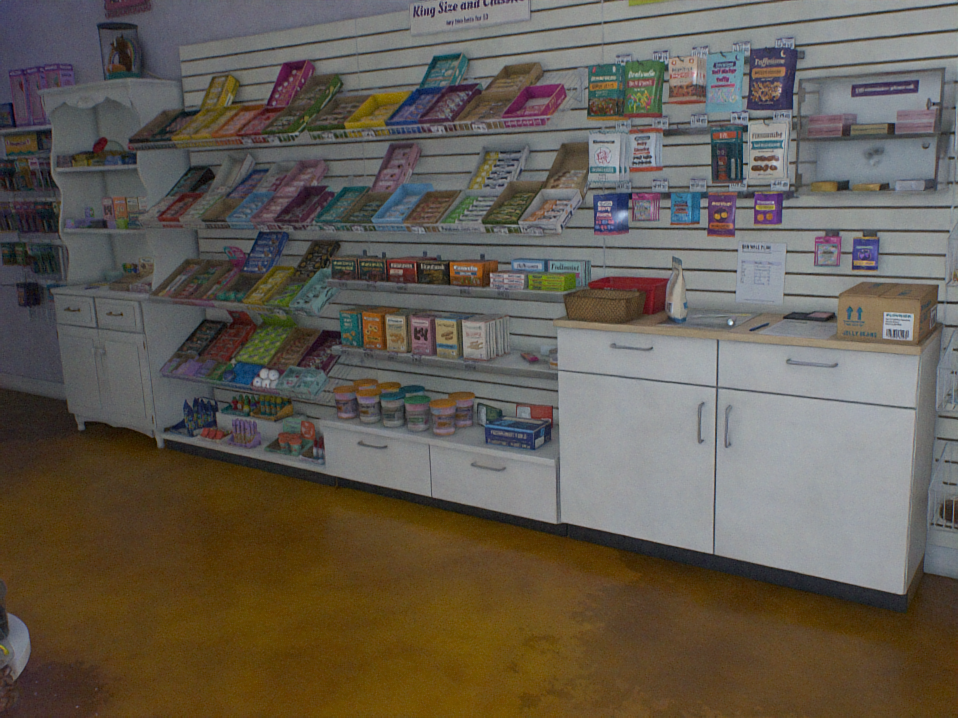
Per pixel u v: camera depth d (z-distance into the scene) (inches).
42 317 235.81
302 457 169.93
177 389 195.14
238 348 185.72
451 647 109.85
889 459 108.42
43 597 127.06
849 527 112.72
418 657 107.91
